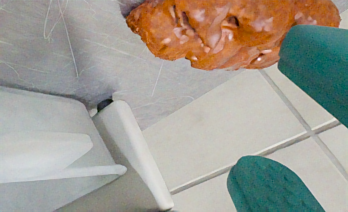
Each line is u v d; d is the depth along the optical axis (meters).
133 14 0.120
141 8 0.118
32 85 0.149
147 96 0.205
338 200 0.208
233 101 0.270
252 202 0.075
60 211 0.193
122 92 0.188
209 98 0.286
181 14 0.110
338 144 0.214
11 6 0.102
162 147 0.310
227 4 0.106
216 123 0.277
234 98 0.270
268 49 0.128
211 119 0.281
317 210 0.072
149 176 0.155
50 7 0.108
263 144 0.247
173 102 0.231
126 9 0.122
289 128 0.237
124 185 0.163
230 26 0.113
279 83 0.248
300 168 0.227
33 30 0.116
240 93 0.267
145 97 0.206
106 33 0.131
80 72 0.152
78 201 0.184
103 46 0.139
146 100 0.211
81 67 0.149
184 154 0.292
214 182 0.267
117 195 0.165
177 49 0.117
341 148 0.213
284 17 0.104
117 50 0.145
